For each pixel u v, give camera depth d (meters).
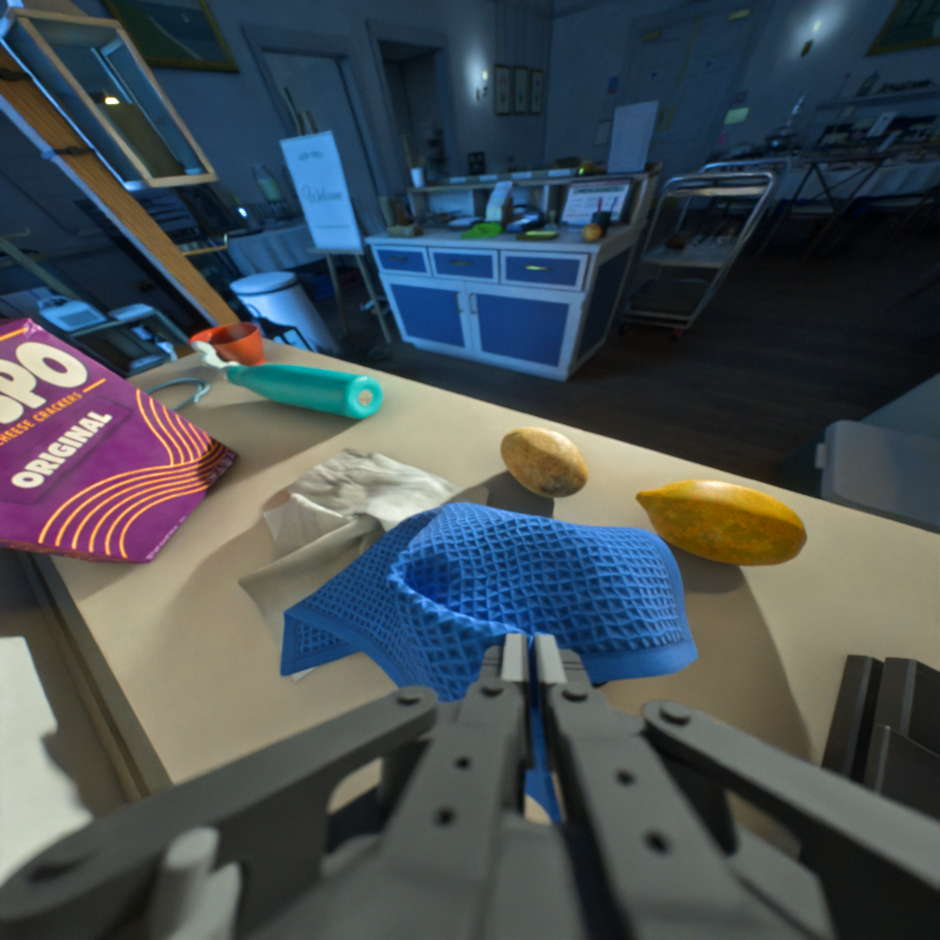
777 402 1.527
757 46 3.893
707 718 0.061
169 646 0.225
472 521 0.172
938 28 3.291
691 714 0.062
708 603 0.216
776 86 4.046
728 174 1.345
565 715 0.062
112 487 0.248
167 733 0.189
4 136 2.037
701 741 0.055
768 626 0.203
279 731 0.185
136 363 1.773
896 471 0.875
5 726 0.186
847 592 0.213
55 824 0.160
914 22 3.327
